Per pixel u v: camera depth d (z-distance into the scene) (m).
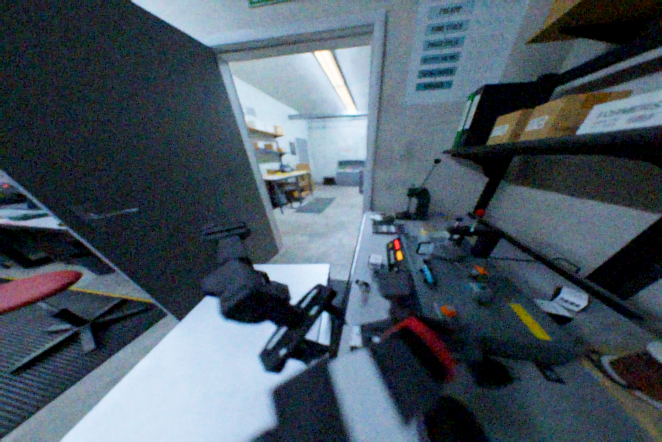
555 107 0.449
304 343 0.276
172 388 0.401
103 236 0.692
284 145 4.381
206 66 0.949
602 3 0.481
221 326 0.549
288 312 0.234
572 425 0.258
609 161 0.600
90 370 0.847
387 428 0.105
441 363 0.160
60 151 0.577
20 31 0.491
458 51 0.818
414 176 1.185
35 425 0.675
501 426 0.257
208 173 1.044
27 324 1.090
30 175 0.535
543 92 0.659
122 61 0.672
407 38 0.822
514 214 0.980
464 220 1.091
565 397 0.288
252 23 0.883
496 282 0.446
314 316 0.247
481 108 0.711
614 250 0.568
